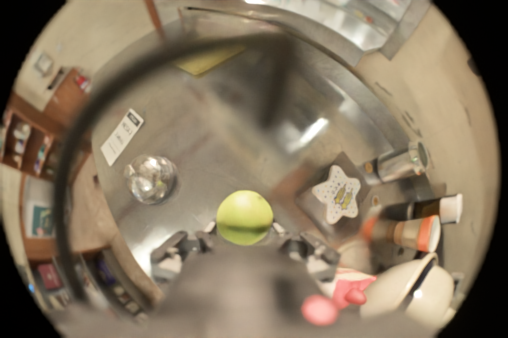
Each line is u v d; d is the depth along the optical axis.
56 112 0.475
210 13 0.330
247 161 0.230
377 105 0.225
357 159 0.237
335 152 0.239
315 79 0.285
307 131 0.246
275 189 0.220
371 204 0.216
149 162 0.176
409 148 0.143
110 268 0.726
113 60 0.340
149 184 0.169
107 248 0.863
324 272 0.074
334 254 0.078
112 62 0.335
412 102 0.147
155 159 0.185
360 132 0.253
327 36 0.125
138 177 0.162
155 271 0.068
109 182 0.212
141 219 0.200
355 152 0.241
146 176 0.167
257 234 0.148
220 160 0.229
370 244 0.197
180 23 0.395
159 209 0.207
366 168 0.231
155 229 0.198
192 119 0.246
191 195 0.214
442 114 0.084
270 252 0.051
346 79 0.249
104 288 0.580
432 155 0.150
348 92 0.271
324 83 0.284
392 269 0.139
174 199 0.212
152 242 0.192
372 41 0.123
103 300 0.393
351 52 0.119
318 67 0.285
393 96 0.184
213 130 0.241
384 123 0.236
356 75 0.232
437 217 0.103
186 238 0.118
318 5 0.173
